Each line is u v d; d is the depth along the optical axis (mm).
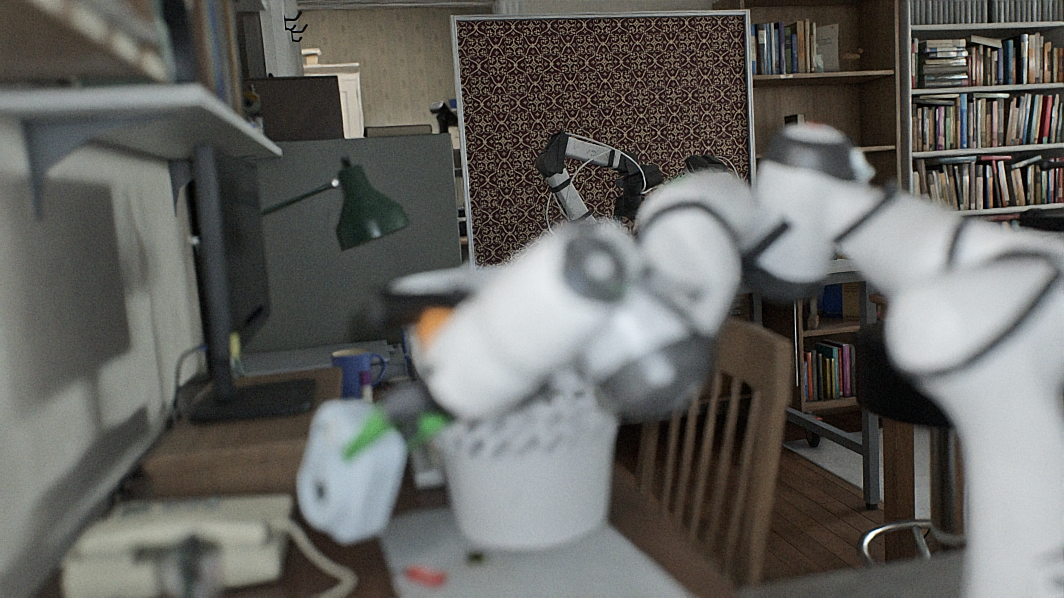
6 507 874
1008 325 612
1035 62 3828
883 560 2313
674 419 1495
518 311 568
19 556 893
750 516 1169
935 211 802
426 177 2027
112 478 1218
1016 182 3874
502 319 580
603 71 3135
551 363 590
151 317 1517
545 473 855
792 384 3345
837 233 885
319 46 5579
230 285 1053
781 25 3543
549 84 3092
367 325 2033
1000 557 676
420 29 5715
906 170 3738
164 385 1563
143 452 1387
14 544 884
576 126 3133
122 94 942
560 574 810
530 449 1059
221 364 1217
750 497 1173
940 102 3725
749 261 931
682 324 643
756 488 1160
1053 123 3876
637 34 3151
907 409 1521
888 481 2238
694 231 804
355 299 2020
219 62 1223
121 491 1167
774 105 3838
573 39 3095
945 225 768
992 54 3768
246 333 1156
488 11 5806
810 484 2930
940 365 633
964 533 1630
